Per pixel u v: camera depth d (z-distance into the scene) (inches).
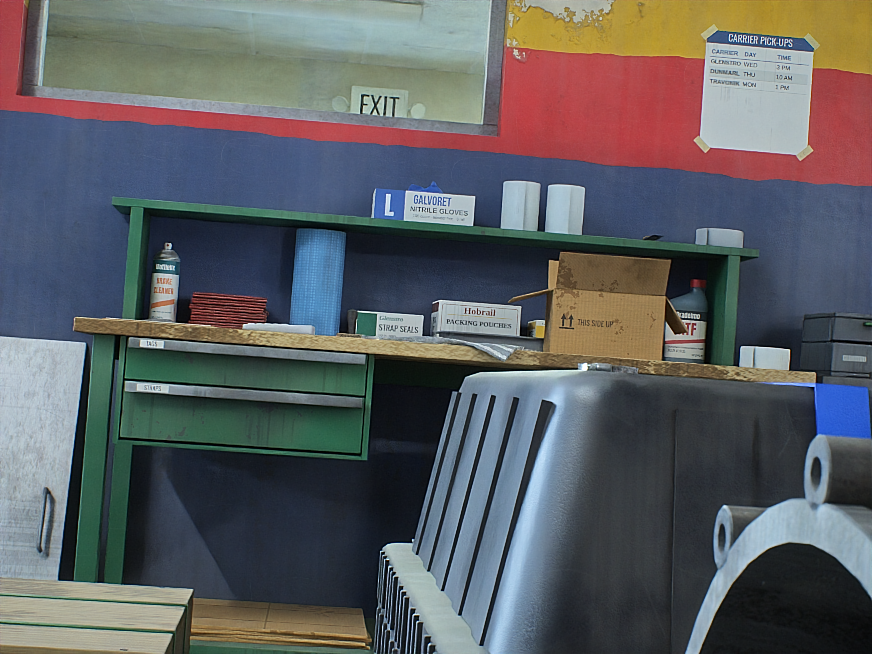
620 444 57.35
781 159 167.56
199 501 161.45
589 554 56.41
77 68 364.25
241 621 142.66
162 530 161.06
